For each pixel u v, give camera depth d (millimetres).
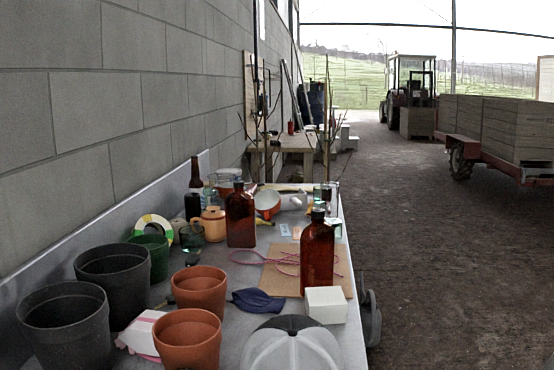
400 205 4371
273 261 1123
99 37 988
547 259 2801
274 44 5234
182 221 1271
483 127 4870
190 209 1420
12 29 648
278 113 5854
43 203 785
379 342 2010
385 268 2875
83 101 935
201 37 1935
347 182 5443
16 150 694
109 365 649
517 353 1768
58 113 832
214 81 2218
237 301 913
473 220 3802
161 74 1445
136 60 1227
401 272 2799
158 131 1439
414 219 3899
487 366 1713
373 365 1828
